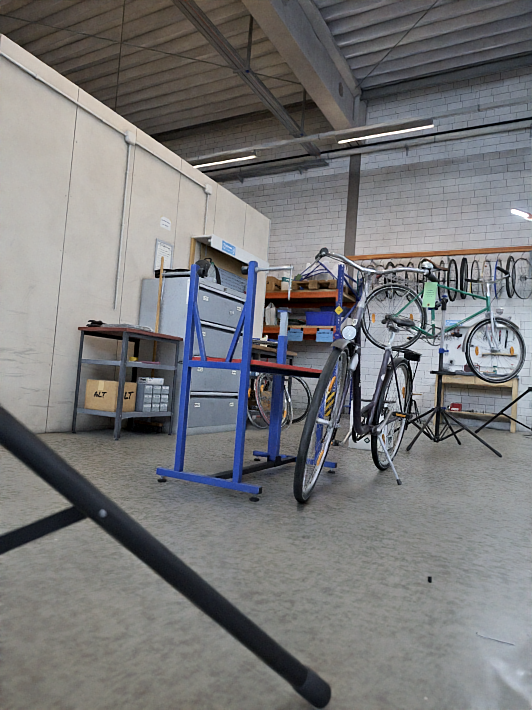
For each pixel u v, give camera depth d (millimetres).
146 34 8266
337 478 2675
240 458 2083
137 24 7975
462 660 930
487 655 955
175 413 4114
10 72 3251
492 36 7737
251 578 1241
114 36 8236
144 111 10715
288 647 930
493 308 8145
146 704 741
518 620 1116
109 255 4067
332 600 1148
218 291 4383
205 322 4231
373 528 1767
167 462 2776
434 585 1284
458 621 1089
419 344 8657
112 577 1185
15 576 1151
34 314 3480
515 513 2163
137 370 4348
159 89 9747
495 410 8008
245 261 5451
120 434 3836
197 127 10948
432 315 4870
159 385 3940
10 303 3317
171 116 10771
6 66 3226
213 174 10919
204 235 4934
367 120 9452
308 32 7292
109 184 4036
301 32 7085
